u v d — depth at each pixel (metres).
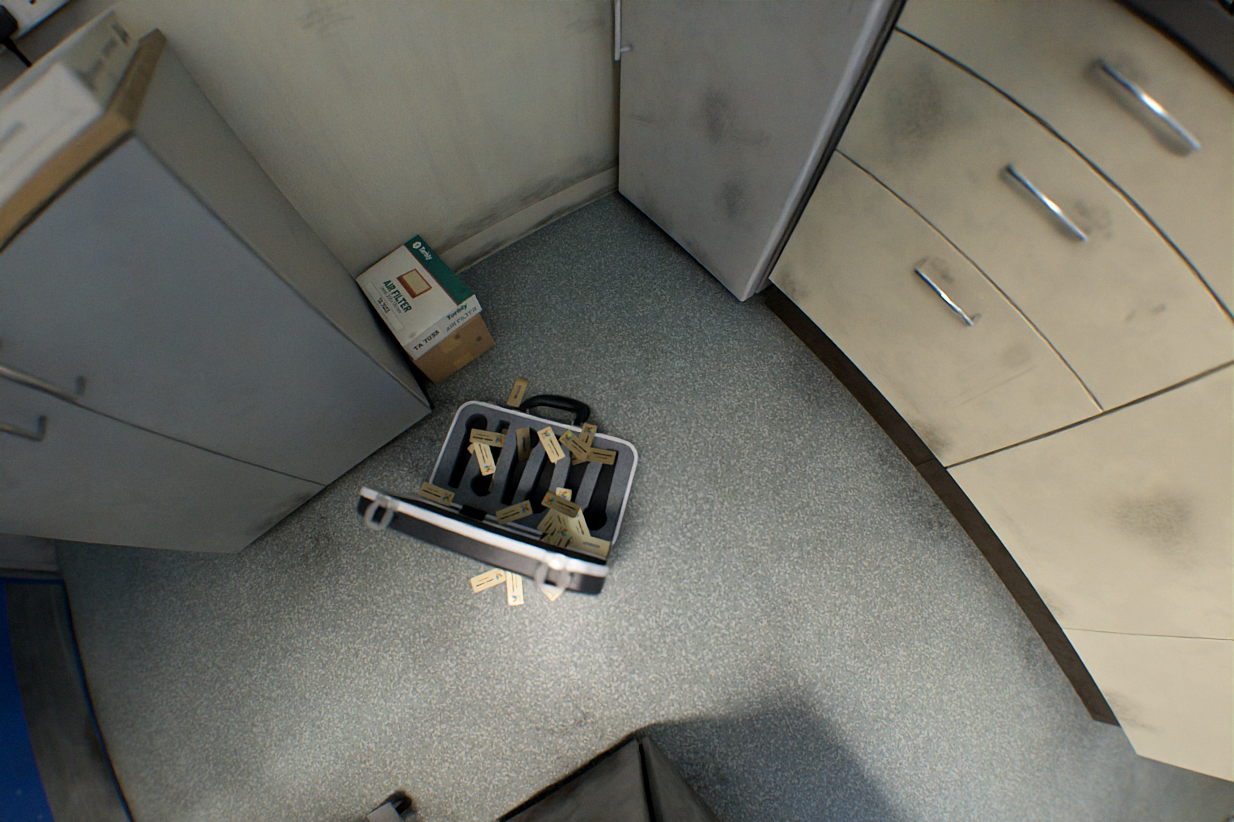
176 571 0.756
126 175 0.203
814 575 0.790
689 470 0.876
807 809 0.606
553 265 1.081
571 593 0.783
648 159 0.919
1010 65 0.276
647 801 0.473
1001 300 0.452
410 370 0.882
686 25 0.564
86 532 0.380
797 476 0.870
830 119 0.500
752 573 0.795
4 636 0.455
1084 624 0.519
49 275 0.196
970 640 0.717
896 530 0.820
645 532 0.828
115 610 0.699
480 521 0.772
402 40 0.515
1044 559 0.568
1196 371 0.251
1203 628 0.297
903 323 0.633
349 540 0.810
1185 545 0.312
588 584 0.522
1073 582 0.520
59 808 0.352
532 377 0.956
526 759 0.657
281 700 0.669
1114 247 0.286
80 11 0.194
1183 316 0.246
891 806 0.592
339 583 0.774
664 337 0.997
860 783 0.619
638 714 0.694
